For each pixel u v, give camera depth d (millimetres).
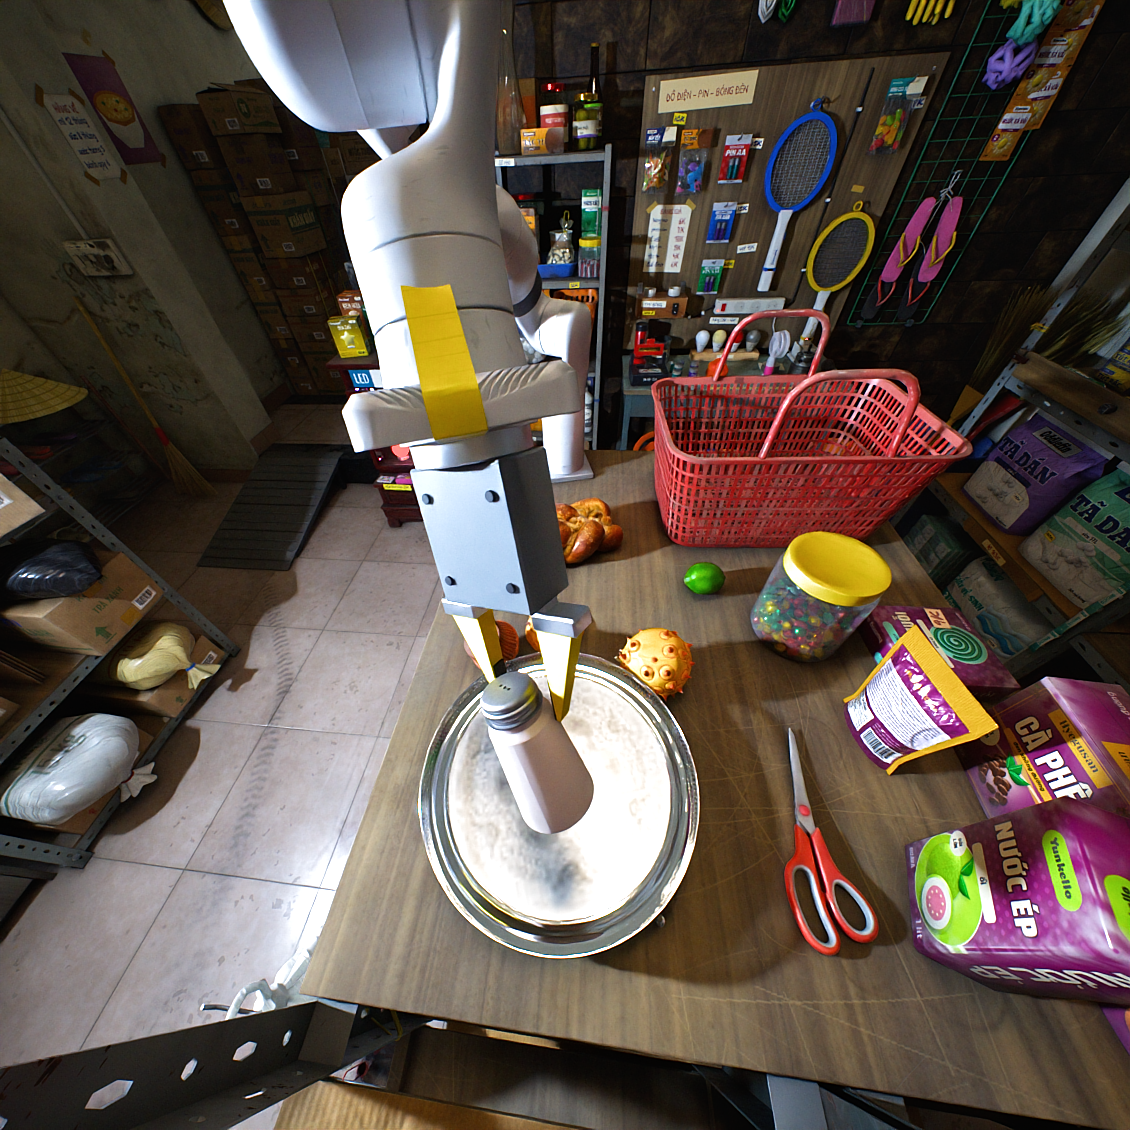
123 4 2025
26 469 1107
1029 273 1579
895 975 367
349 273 1832
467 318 174
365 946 396
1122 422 1063
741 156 1393
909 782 474
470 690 533
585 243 1418
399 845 453
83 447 2386
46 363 2210
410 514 2276
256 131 2250
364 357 1790
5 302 2047
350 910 416
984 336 1743
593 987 370
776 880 417
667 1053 342
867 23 1209
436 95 170
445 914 410
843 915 397
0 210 1768
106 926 1176
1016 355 1328
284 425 2900
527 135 1236
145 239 1912
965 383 1883
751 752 504
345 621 1906
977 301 1659
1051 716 393
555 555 235
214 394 2308
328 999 383
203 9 2389
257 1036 312
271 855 1278
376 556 2204
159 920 1180
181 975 1098
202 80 2434
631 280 1711
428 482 224
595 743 491
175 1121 237
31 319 2104
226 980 1087
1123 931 242
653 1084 531
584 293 1684
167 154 2259
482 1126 324
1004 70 1177
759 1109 405
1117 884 257
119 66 2020
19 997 1082
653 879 398
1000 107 1296
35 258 1892
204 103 2148
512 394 150
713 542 759
